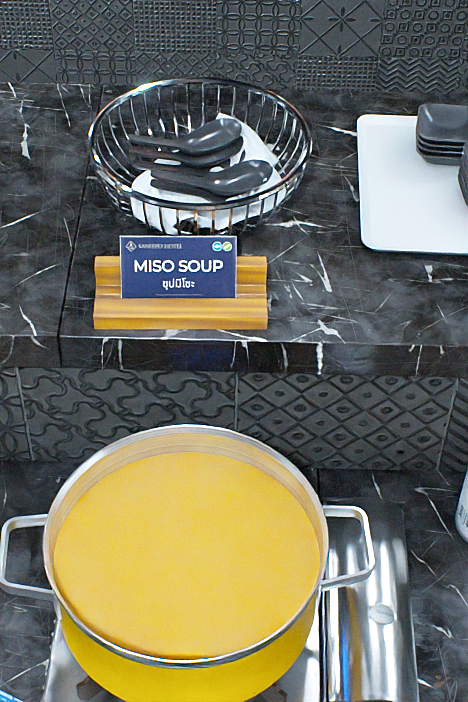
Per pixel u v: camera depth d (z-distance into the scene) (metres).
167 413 1.196
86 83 2.859
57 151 1.296
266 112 1.357
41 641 1.106
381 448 1.230
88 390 1.172
